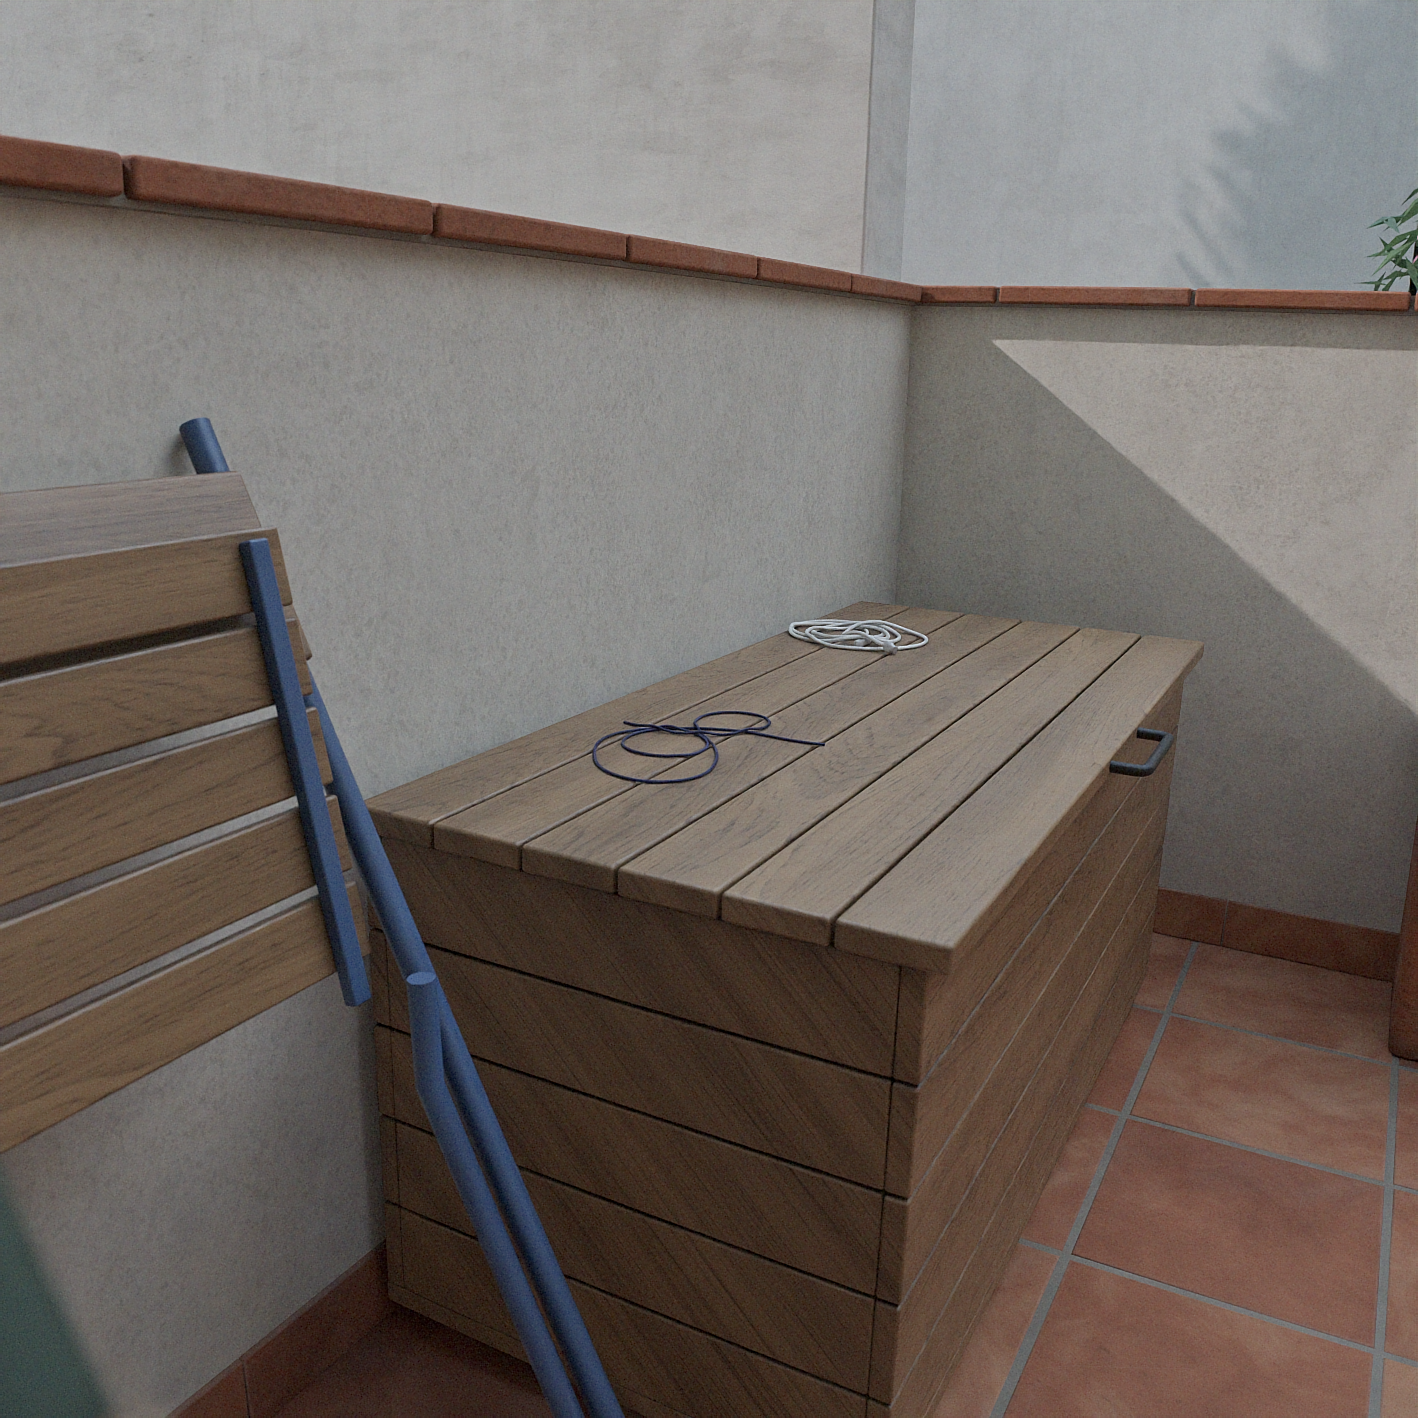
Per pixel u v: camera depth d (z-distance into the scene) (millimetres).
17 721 694
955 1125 1008
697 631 1637
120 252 844
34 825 698
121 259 846
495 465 1230
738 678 1532
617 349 1385
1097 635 1827
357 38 2727
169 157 3057
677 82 2407
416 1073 886
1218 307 1904
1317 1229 1413
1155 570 2046
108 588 749
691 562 1598
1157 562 2041
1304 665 1969
